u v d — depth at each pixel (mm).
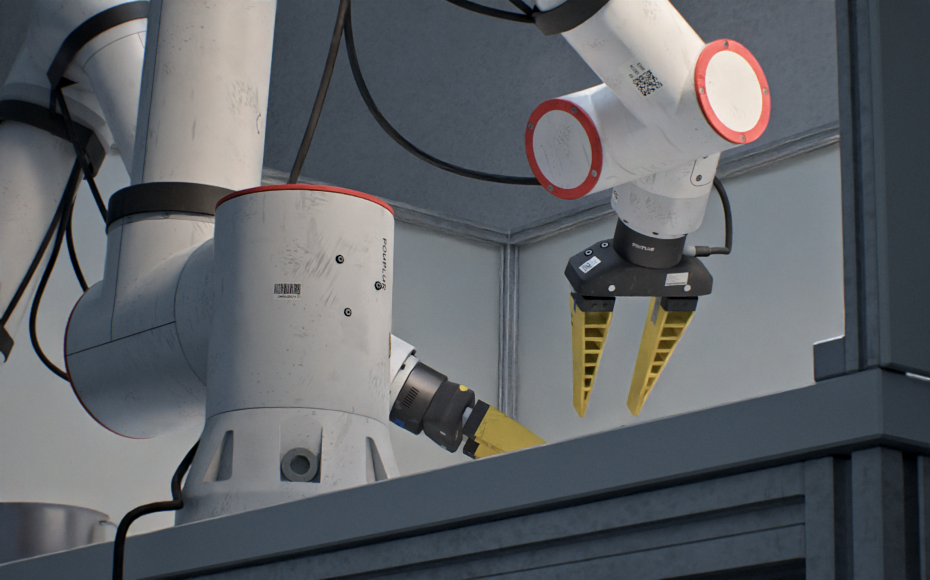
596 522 1112
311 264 1431
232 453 1411
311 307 1424
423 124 3582
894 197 994
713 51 1724
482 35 3507
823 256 2738
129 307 1535
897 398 979
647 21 1696
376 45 3720
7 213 2077
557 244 3129
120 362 1541
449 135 3525
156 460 2774
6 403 2658
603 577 1101
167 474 2780
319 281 1429
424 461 3037
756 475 1034
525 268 3173
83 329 1577
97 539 2351
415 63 3628
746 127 1732
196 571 1368
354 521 1248
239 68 1607
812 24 2967
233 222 1455
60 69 2057
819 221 2754
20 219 2079
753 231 2839
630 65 1705
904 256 991
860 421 978
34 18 2075
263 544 1313
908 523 995
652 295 1972
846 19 1027
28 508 2311
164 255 1545
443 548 1200
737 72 1738
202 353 1476
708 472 1047
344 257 1439
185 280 1490
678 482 1071
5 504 2315
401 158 3610
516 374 3142
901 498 984
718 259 2878
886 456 982
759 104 1747
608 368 3003
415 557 1217
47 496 2669
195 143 1580
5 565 1552
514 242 3173
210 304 1460
